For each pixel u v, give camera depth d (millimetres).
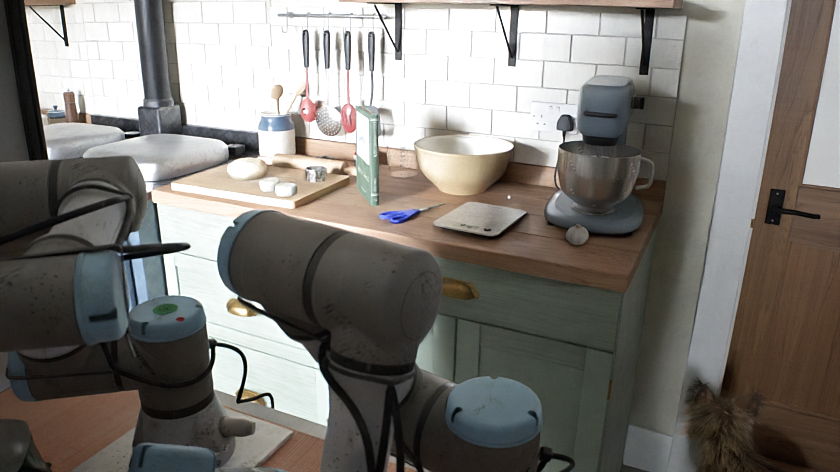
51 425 888
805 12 1725
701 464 1769
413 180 2012
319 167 1936
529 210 1734
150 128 2451
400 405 614
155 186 1933
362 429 431
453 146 2012
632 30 1733
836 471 2045
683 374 1964
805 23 1733
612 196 1530
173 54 2484
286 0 2200
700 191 1788
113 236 525
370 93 2150
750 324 2038
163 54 2397
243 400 927
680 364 1959
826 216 1850
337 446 452
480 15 1908
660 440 2043
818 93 1774
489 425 564
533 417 577
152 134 2456
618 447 1897
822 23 1714
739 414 1741
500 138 1994
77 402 943
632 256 1424
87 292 405
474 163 1758
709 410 1753
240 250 489
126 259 626
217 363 2011
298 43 2217
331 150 2275
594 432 1478
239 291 504
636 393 2052
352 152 2238
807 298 1950
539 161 1960
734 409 1753
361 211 1707
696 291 1873
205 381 785
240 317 1901
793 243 1918
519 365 1525
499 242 1498
